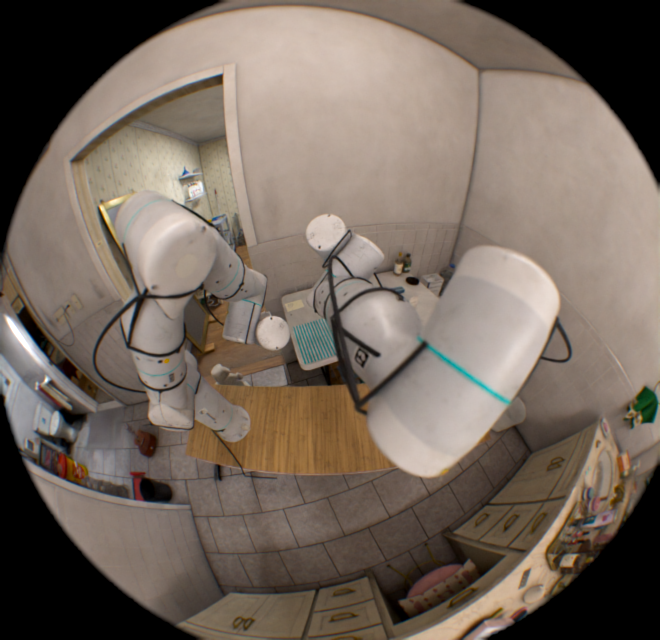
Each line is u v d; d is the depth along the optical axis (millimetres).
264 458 565
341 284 310
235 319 485
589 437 335
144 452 831
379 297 208
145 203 123
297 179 762
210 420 467
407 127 677
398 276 1320
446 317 122
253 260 963
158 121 614
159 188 1207
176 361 239
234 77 257
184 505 674
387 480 1017
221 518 728
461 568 278
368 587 344
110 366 841
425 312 1061
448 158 866
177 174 1580
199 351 1707
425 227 1219
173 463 933
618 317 295
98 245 434
